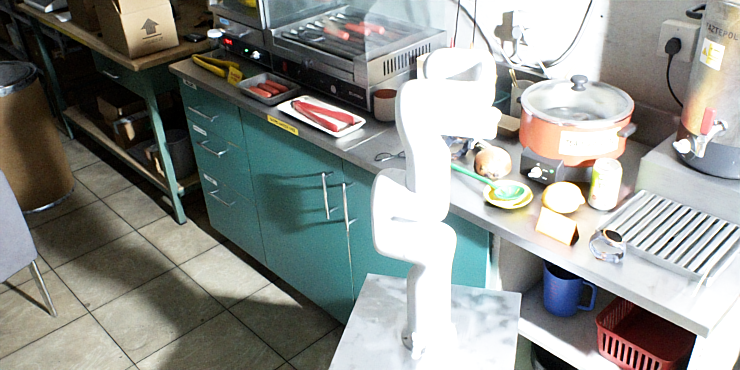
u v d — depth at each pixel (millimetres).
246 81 2263
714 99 1378
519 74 2026
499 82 2097
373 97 2024
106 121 3640
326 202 2015
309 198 2169
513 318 1528
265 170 2320
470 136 1733
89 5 2995
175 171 3082
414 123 1184
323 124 1978
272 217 2434
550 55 1950
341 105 2127
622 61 1788
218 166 2607
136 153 3297
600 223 1510
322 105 2102
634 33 1730
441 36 2145
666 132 1745
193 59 2516
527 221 1531
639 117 1785
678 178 1503
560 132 1555
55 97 3950
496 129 1894
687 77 1674
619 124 1550
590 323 1699
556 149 1583
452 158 1790
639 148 1792
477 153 1737
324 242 2217
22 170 3158
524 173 1666
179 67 2491
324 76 2133
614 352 1609
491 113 1689
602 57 1827
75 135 3955
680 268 1335
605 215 1535
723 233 1420
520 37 1937
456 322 1527
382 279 1671
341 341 1494
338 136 1928
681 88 1697
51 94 3991
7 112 3009
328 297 2363
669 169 1510
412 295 1387
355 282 2172
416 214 1266
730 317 1370
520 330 1698
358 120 1992
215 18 2545
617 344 1631
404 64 2068
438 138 1211
